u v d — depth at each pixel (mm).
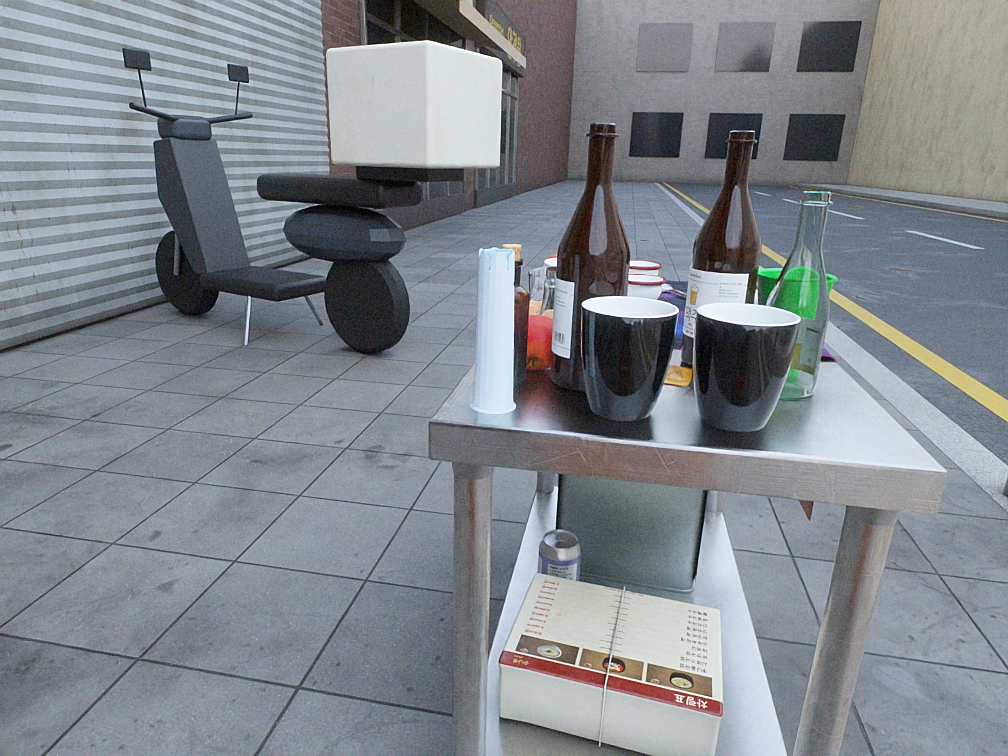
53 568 1391
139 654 1160
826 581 1408
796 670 1159
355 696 1081
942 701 1099
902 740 1022
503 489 1766
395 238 2684
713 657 833
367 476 1820
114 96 3294
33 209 2905
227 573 1388
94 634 1205
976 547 1548
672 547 1080
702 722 757
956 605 1341
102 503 1649
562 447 567
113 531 1530
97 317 3307
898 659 1190
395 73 2237
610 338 558
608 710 790
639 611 915
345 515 1621
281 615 1266
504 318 581
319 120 5457
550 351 700
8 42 2718
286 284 2989
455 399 636
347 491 1736
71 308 3147
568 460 570
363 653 1174
